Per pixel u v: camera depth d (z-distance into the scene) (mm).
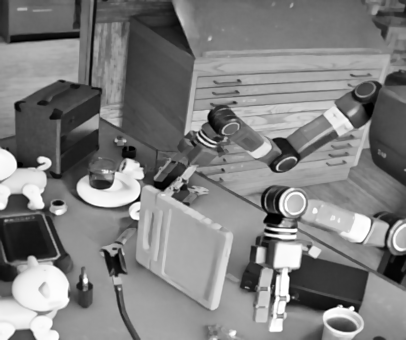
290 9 3200
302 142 1768
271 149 1712
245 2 3103
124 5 3450
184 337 1365
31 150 1891
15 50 5497
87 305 1409
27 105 1811
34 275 1225
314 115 3372
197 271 1451
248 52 2911
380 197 3708
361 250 3168
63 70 5112
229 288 1543
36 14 5582
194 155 1570
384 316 1495
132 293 1484
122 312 1154
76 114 1884
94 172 1785
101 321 1380
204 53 2818
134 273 1556
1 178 1686
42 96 1884
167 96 3166
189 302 1478
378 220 1269
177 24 3584
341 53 3182
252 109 3151
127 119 3754
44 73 5007
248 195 3560
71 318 1376
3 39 5778
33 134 1854
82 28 3609
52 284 1221
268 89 3120
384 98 1615
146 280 1536
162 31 3452
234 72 2964
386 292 1586
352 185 3809
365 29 3350
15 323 1231
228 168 3321
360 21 3369
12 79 4823
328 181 3807
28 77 4894
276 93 3171
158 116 3314
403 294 1584
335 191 3715
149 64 3312
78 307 1414
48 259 1494
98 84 3694
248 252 1693
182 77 2972
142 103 3492
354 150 3693
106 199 1793
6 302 1236
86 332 1341
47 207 1782
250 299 1512
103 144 2186
